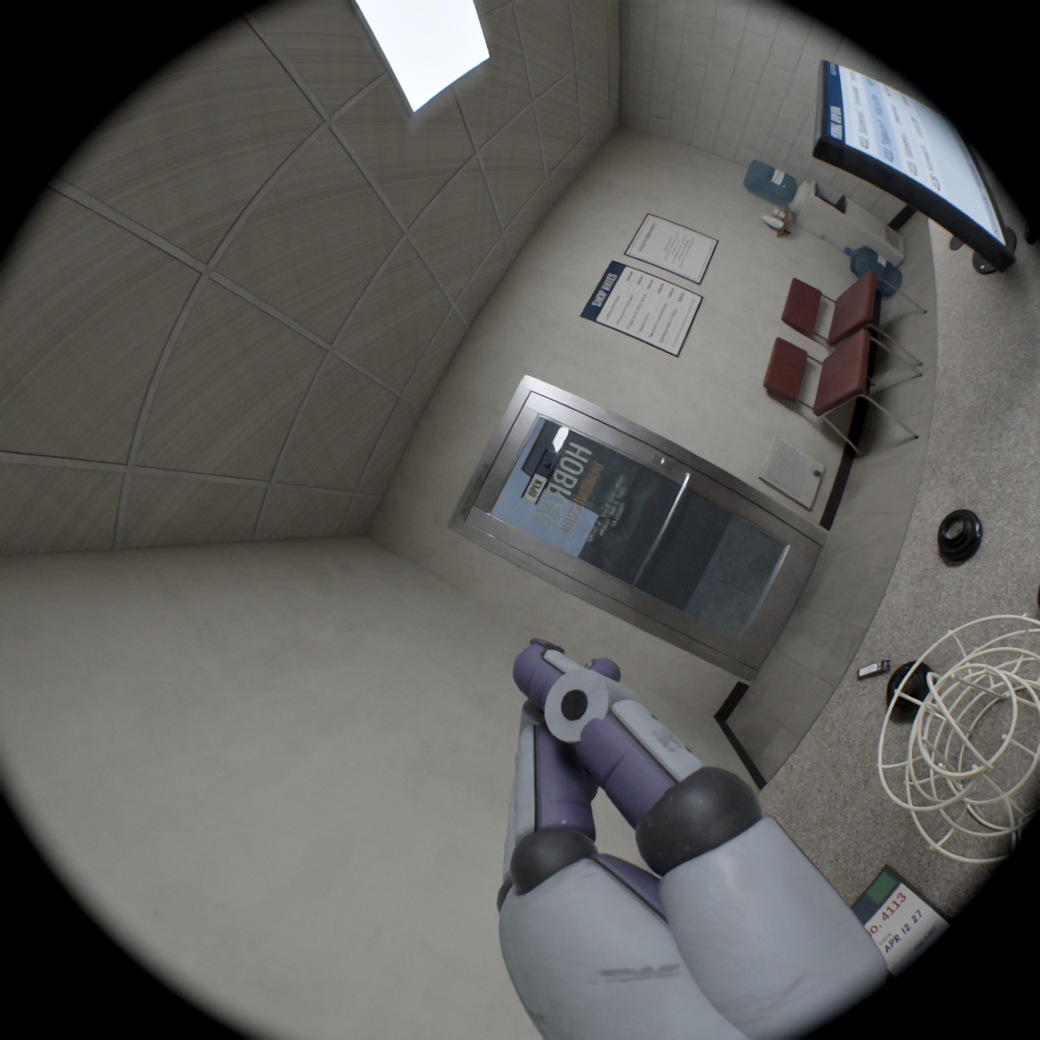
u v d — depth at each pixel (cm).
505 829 59.7
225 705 52.1
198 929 12.6
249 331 78.9
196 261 50.2
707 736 146.1
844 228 130.7
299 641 87.4
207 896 17.9
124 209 24.6
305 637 90.7
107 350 40.5
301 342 100.4
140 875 13.3
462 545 200.4
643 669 183.6
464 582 200.4
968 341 23.8
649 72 111.5
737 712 168.4
